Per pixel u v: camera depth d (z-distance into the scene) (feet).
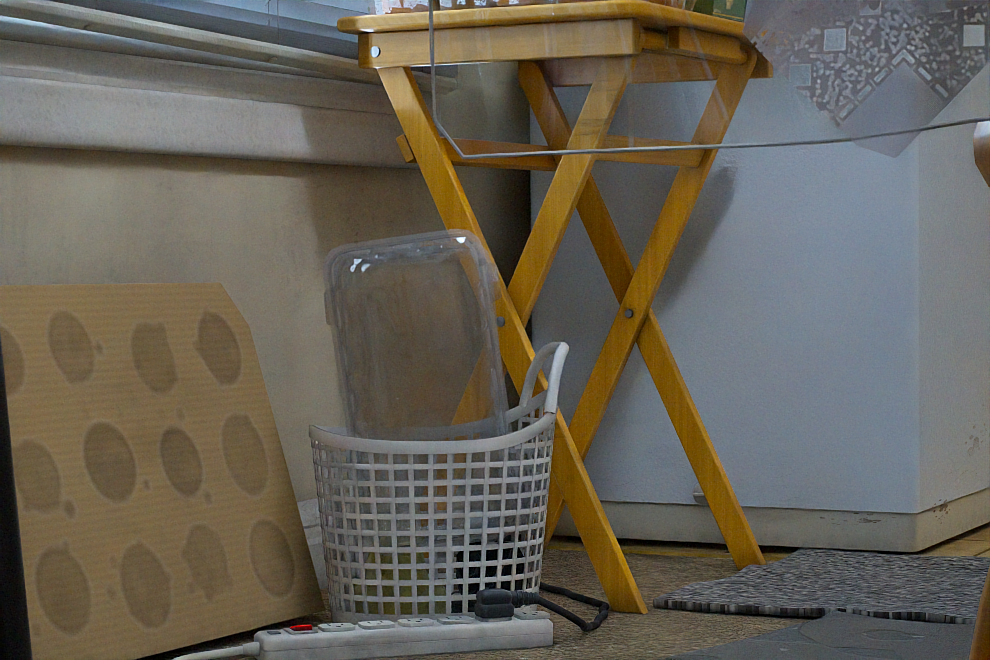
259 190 8.858
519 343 8.673
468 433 8.651
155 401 7.880
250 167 8.801
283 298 9.017
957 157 10.393
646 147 2.743
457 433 8.652
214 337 8.309
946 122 2.576
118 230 8.052
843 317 9.979
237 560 8.030
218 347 8.313
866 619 8.087
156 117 8.168
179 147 8.271
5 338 7.276
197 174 8.483
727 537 9.617
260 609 8.066
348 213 9.458
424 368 10.048
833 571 9.401
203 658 7.502
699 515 10.304
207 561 7.874
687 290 10.282
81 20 7.584
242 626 7.942
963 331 10.502
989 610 3.314
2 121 7.395
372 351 9.642
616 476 10.459
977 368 10.721
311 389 9.209
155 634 7.506
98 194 7.948
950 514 10.367
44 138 7.581
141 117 8.087
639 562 9.893
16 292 7.391
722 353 10.221
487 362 8.802
